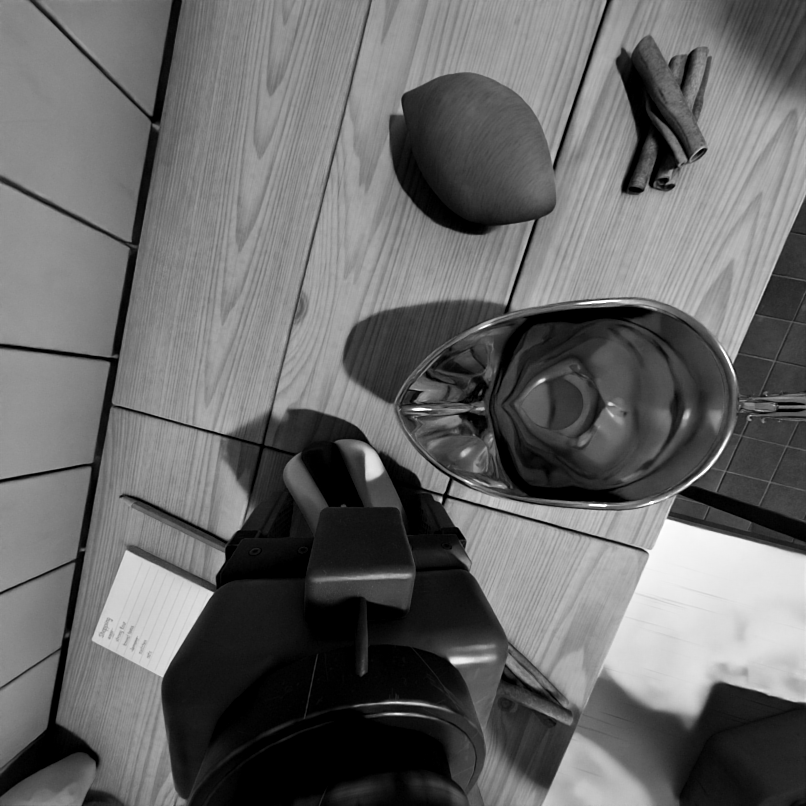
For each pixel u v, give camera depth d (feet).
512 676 0.643
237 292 0.660
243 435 0.689
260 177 0.631
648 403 0.446
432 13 0.565
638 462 0.429
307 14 0.591
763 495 3.238
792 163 0.520
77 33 0.499
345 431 0.659
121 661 0.789
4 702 0.701
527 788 0.684
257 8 0.601
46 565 0.700
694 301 0.556
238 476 0.700
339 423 0.659
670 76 0.486
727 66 0.518
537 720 0.666
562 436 0.535
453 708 0.202
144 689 0.788
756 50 0.511
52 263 0.554
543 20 0.545
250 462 0.693
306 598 0.242
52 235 0.543
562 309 0.314
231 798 0.181
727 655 0.856
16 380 0.555
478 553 0.648
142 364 0.703
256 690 0.203
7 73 0.445
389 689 0.192
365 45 0.584
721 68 0.519
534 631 0.649
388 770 0.170
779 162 0.522
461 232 0.594
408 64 0.578
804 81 0.507
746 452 3.212
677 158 0.499
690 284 0.555
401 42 0.576
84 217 0.580
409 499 0.656
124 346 0.705
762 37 0.509
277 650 0.229
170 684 0.206
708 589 0.846
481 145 0.414
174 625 0.731
